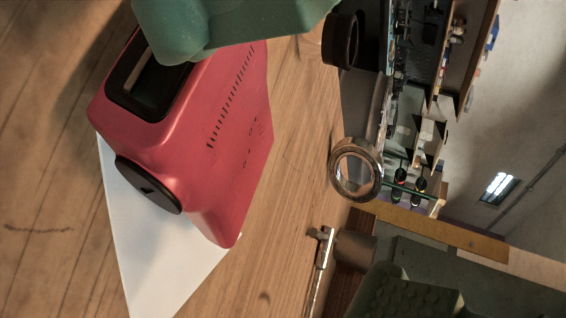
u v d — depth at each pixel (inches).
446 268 25.16
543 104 97.53
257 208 8.90
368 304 3.82
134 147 2.80
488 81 104.27
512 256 24.39
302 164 12.20
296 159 11.39
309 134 12.34
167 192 3.17
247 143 5.00
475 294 23.66
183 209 3.60
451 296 3.04
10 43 2.40
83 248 3.68
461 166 154.27
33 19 2.58
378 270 4.10
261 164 5.99
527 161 125.14
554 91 90.70
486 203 174.35
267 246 10.22
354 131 69.12
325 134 14.79
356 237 23.81
